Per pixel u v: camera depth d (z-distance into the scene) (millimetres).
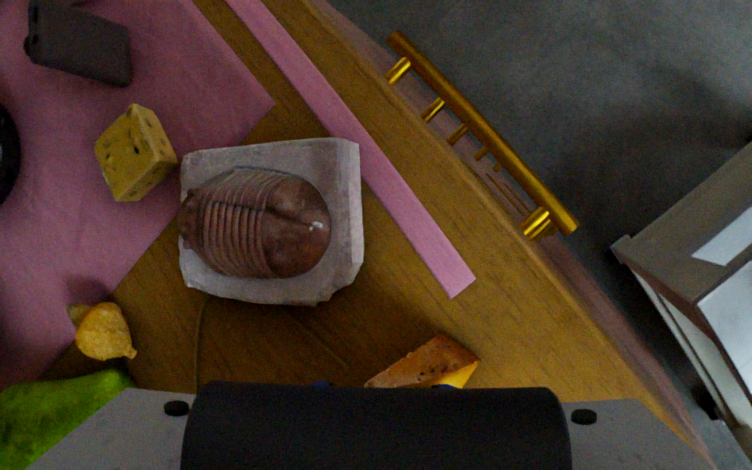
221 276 278
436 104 484
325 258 260
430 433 94
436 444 93
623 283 1061
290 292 266
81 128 339
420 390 106
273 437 94
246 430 94
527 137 1126
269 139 293
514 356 252
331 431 95
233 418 96
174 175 313
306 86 286
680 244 829
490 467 90
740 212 725
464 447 92
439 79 367
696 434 558
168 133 315
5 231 366
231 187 263
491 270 256
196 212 266
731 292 254
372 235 275
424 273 266
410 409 99
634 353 601
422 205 266
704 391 999
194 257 284
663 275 397
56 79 349
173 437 113
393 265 271
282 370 290
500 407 99
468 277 259
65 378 344
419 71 372
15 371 363
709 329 260
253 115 296
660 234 840
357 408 99
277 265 257
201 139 307
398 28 1216
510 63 1138
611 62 1070
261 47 296
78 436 107
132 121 300
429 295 265
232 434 94
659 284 423
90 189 335
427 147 266
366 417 97
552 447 91
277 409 98
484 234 257
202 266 282
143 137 297
